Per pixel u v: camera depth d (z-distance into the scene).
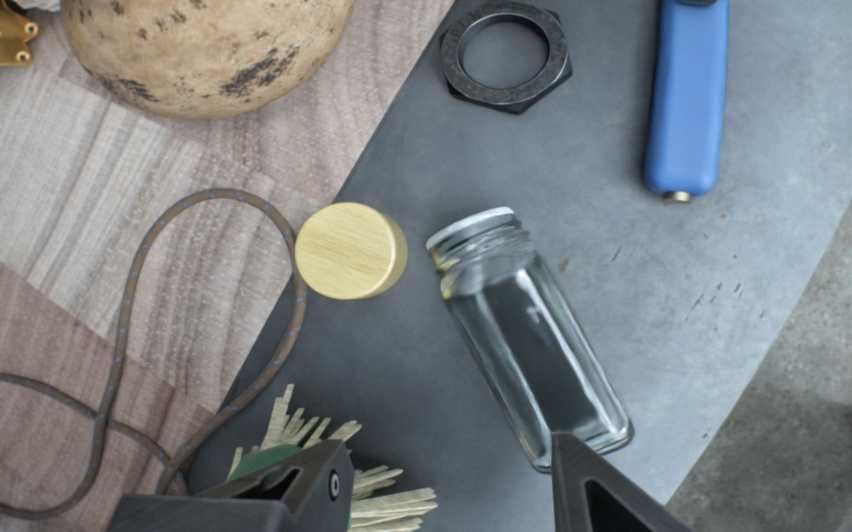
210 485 0.263
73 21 0.191
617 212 0.228
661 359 0.221
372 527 0.211
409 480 0.241
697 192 0.206
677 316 0.221
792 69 0.214
